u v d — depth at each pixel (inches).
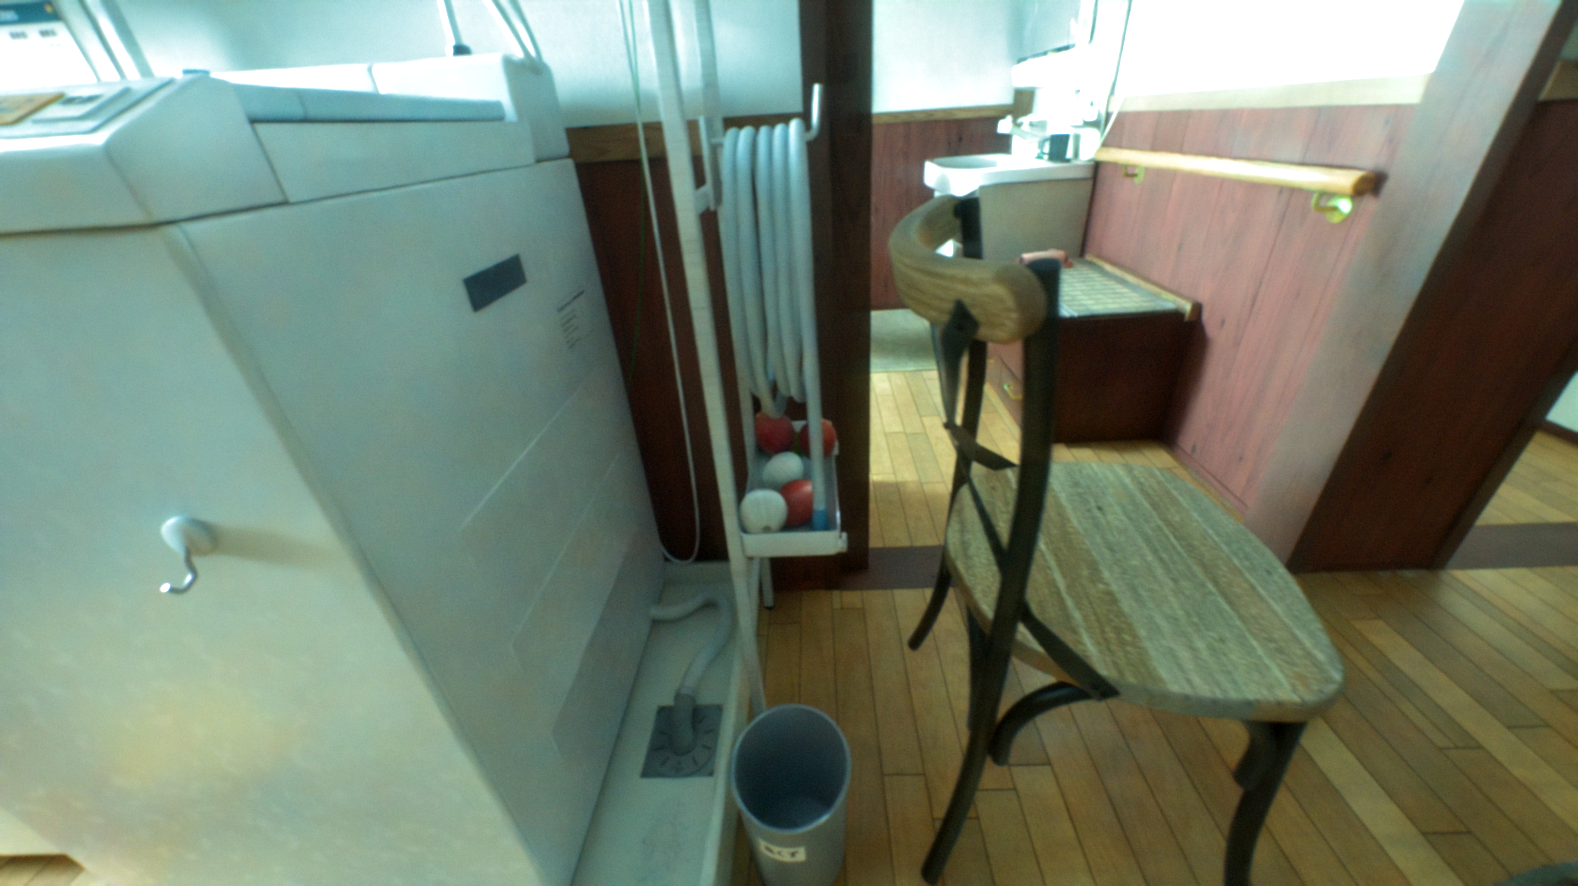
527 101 27.33
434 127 20.46
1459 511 46.73
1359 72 43.79
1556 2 30.09
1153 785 35.42
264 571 16.55
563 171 30.99
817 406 28.60
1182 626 24.43
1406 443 43.59
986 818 34.33
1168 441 69.15
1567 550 50.68
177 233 12.05
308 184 15.24
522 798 24.38
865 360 42.87
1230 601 25.47
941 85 103.96
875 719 40.38
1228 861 28.46
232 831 23.94
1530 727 37.20
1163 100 67.02
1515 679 40.20
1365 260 41.11
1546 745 36.15
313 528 15.72
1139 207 73.50
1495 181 34.22
